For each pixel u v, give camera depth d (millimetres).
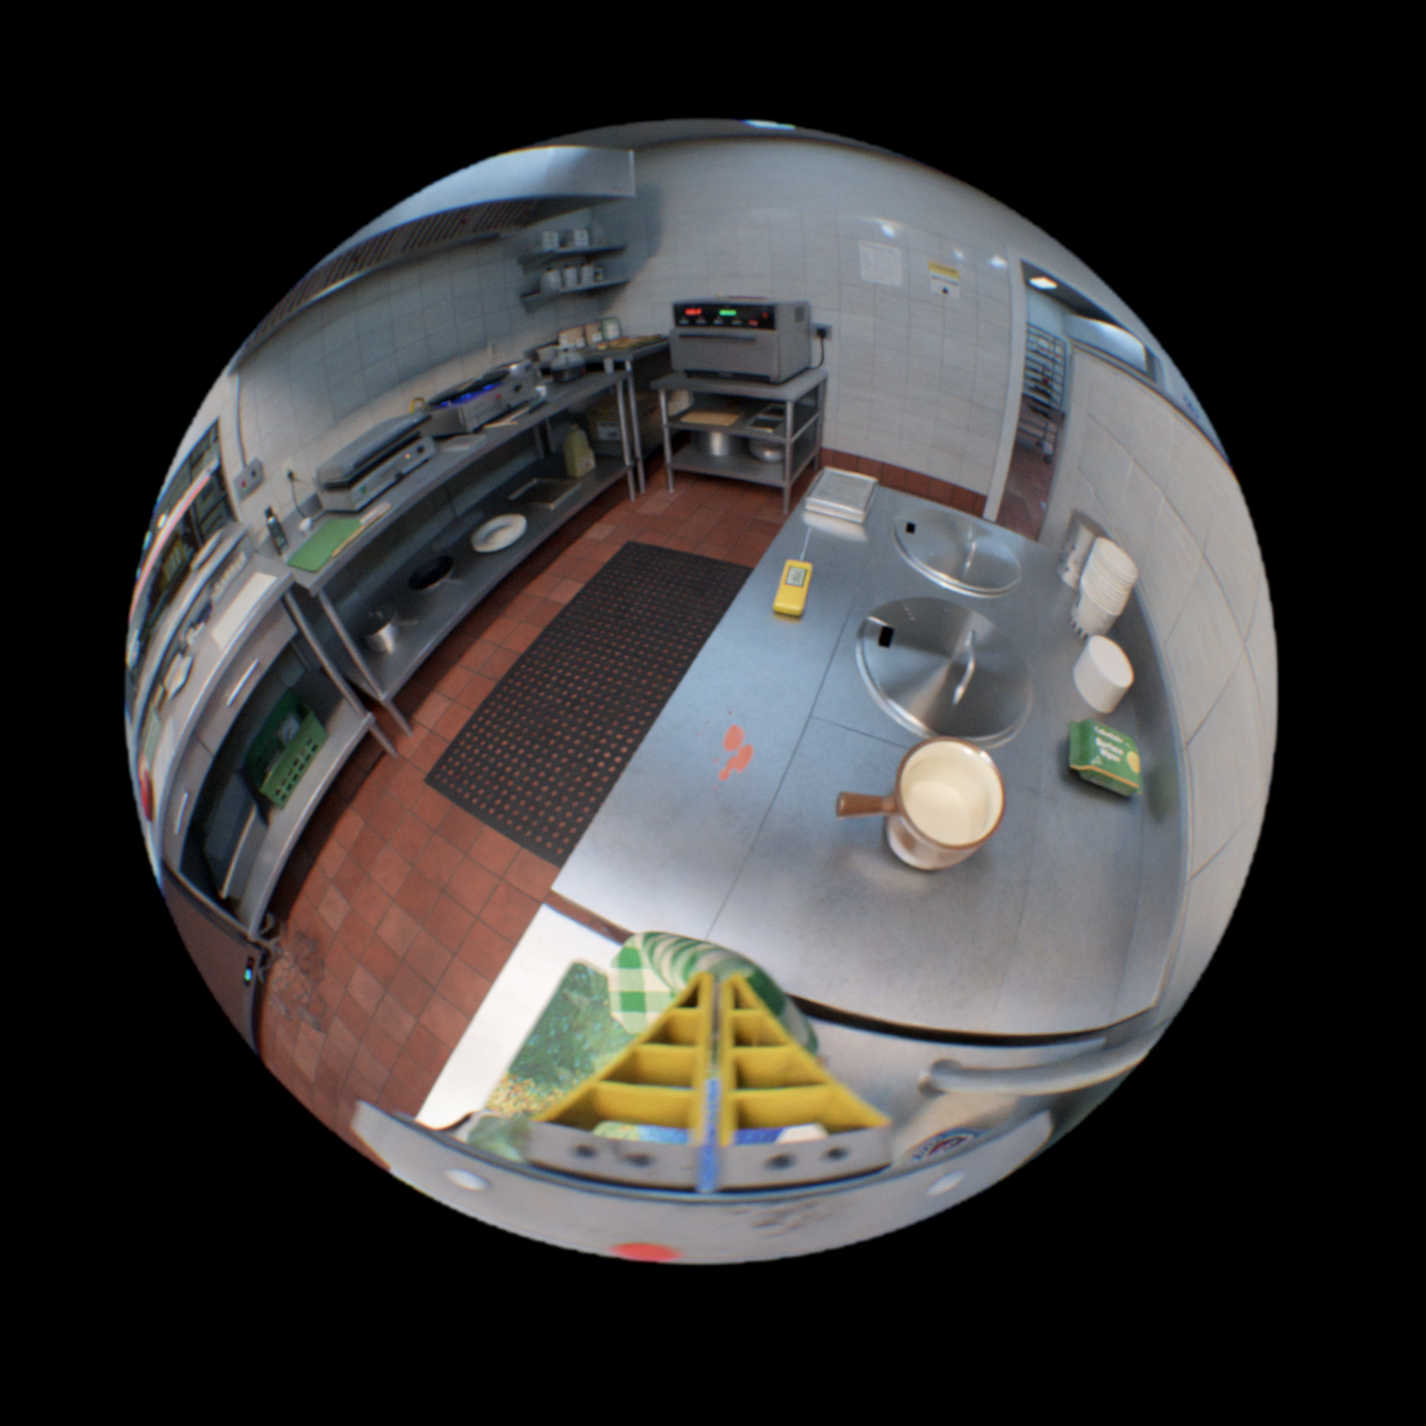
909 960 360
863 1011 334
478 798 1501
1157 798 366
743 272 1954
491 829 1436
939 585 681
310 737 1329
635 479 2850
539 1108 269
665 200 1538
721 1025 93
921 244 1288
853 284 1766
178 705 634
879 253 1491
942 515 802
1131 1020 183
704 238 1791
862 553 732
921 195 858
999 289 1274
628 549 2327
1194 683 339
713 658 601
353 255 480
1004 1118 196
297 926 1098
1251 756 141
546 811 1471
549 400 1778
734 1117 69
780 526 2415
